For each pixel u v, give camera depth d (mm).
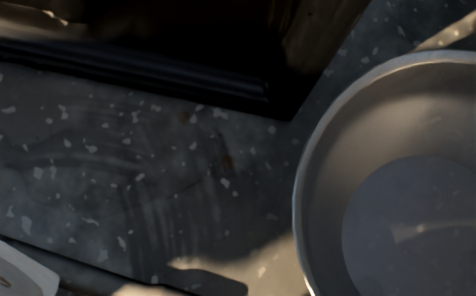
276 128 514
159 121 506
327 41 421
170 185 499
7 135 493
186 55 495
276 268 496
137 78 498
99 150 498
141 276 485
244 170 506
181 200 498
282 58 463
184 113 509
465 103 504
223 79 497
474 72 487
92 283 463
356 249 501
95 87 506
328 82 524
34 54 492
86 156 496
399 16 540
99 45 491
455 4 547
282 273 496
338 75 526
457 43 541
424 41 538
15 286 147
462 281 505
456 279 505
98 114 502
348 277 495
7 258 159
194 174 502
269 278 494
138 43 493
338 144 489
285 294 493
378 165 513
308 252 468
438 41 539
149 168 499
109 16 494
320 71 450
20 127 495
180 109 509
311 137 456
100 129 501
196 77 496
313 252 475
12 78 500
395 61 472
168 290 466
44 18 489
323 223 488
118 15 495
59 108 500
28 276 156
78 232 486
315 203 483
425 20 541
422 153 518
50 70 499
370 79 470
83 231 487
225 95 501
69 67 495
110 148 499
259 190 505
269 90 494
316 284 444
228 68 497
